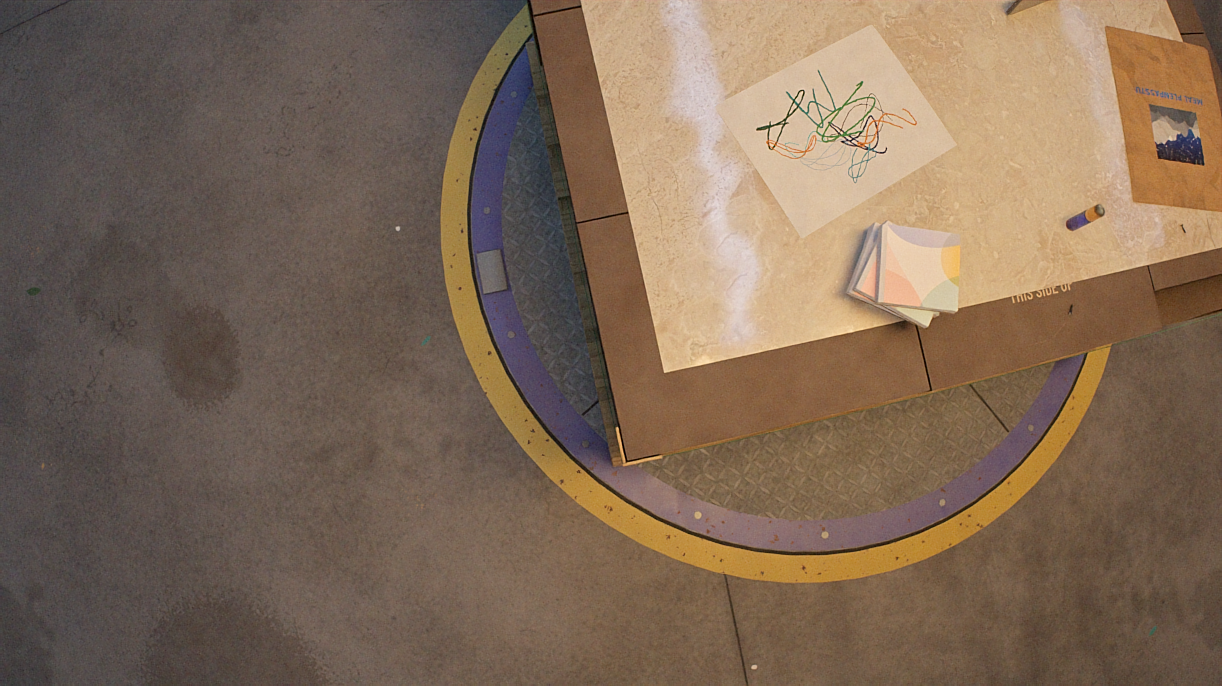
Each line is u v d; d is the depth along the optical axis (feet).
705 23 3.759
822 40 3.754
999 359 3.596
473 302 6.580
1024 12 3.789
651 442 3.553
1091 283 3.637
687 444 3.553
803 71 3.733
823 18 3.767
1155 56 3.773
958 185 3.681
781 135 3.697
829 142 3.695
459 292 6.588
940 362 3.594
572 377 6.509
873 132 3.703
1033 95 3.737
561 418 6.474
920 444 6.460
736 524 6.390
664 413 3.566
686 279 3.626
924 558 6.373
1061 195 3.681
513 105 6.745
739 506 6.406
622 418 3.563
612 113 3.706
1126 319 3.620
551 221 6.640
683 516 6.396
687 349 3.594
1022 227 3.662
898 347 3.600
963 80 3.740
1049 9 3.794
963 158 3.695
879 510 6.403
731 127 3.700
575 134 3.697
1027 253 3.648
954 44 3.761
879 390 3.580
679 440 3.554
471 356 6.535
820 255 3.640
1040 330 3.611
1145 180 3.692
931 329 3.609
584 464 6.440
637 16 3.761
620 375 3.583
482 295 6.574
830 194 3.669
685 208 3.660
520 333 6.543
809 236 3.649
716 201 3.664
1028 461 6.456
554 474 6.440
